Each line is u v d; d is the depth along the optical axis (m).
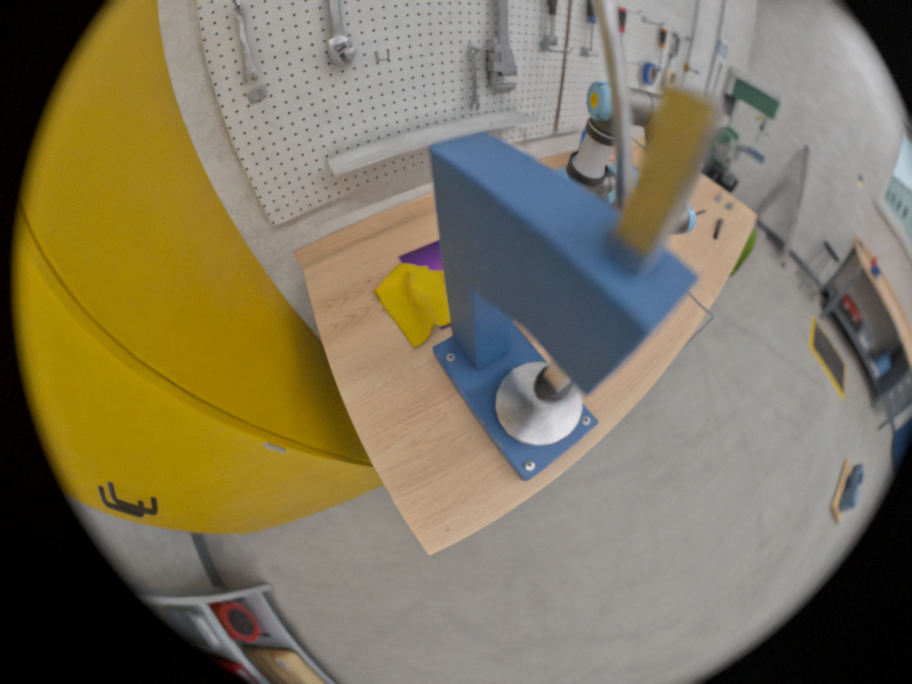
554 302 0.184
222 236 0.417
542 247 0.169
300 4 0.273
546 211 0.176
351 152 0.551
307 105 0.434
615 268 0.145
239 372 0.310
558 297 0.177
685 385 1.300
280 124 0.425
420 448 0.421
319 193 0.584
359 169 0.607
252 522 0.550
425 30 0.446
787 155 1.634
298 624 0.402
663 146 0.094
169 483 0.191
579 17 0.569
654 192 0.109
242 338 0.367
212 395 0.219
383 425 0.445
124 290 0.121
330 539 0.820
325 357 0.873
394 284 0.647
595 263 0.147
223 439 0.228
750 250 1.564
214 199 0.412
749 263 1.955
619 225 0.137
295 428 0.392
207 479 0.253
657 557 0.699
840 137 0.817
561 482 1.048
